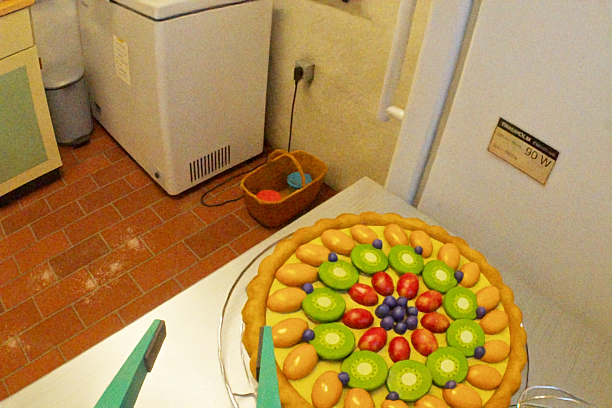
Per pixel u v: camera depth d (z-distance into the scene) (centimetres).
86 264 145.1
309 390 31.6
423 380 31.9
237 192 184.5
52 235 152.7
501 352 34.2
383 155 164.1
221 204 177.0
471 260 43.6
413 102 53.9
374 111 157.4
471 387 32.4
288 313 37.0
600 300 44.0
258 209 162.3
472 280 40.7
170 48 132.7
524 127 44.0
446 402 31.2
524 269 51.5
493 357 34.0
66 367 34.2
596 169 39.1
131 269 146.8
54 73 177.2
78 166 186.3
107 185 178.7
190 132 160.9
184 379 35.8
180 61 138.9
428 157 57.5
